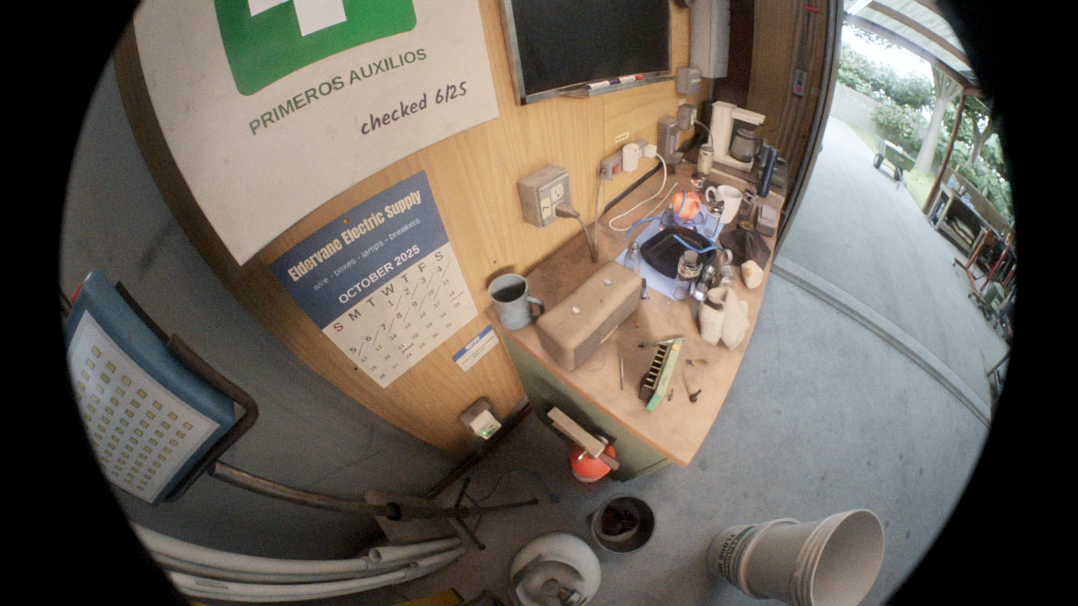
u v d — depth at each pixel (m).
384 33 0.174
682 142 1.171
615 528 0.793
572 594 0.441
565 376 0.504
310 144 0.180
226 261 0.215
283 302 0.301
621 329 0.560
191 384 0.089
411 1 0.171
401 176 0.375
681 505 0.844
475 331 0.663
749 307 0.537
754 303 0.541
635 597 0.576
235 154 0.129
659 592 0.569
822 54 0.675
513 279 0.590
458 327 0.611
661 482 0.945
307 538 0.485
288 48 0.121
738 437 0.992
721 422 1.072
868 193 2.342
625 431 0.481
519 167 0.539
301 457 0.428
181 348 0.086
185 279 0.184
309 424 0.431
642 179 1.082
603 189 0.810
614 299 0.489
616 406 0.446
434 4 0.187
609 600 0.588
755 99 1.172
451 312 0.576
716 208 0.649
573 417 0.709
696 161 1.105
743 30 0.986
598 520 0.867
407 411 0.596
